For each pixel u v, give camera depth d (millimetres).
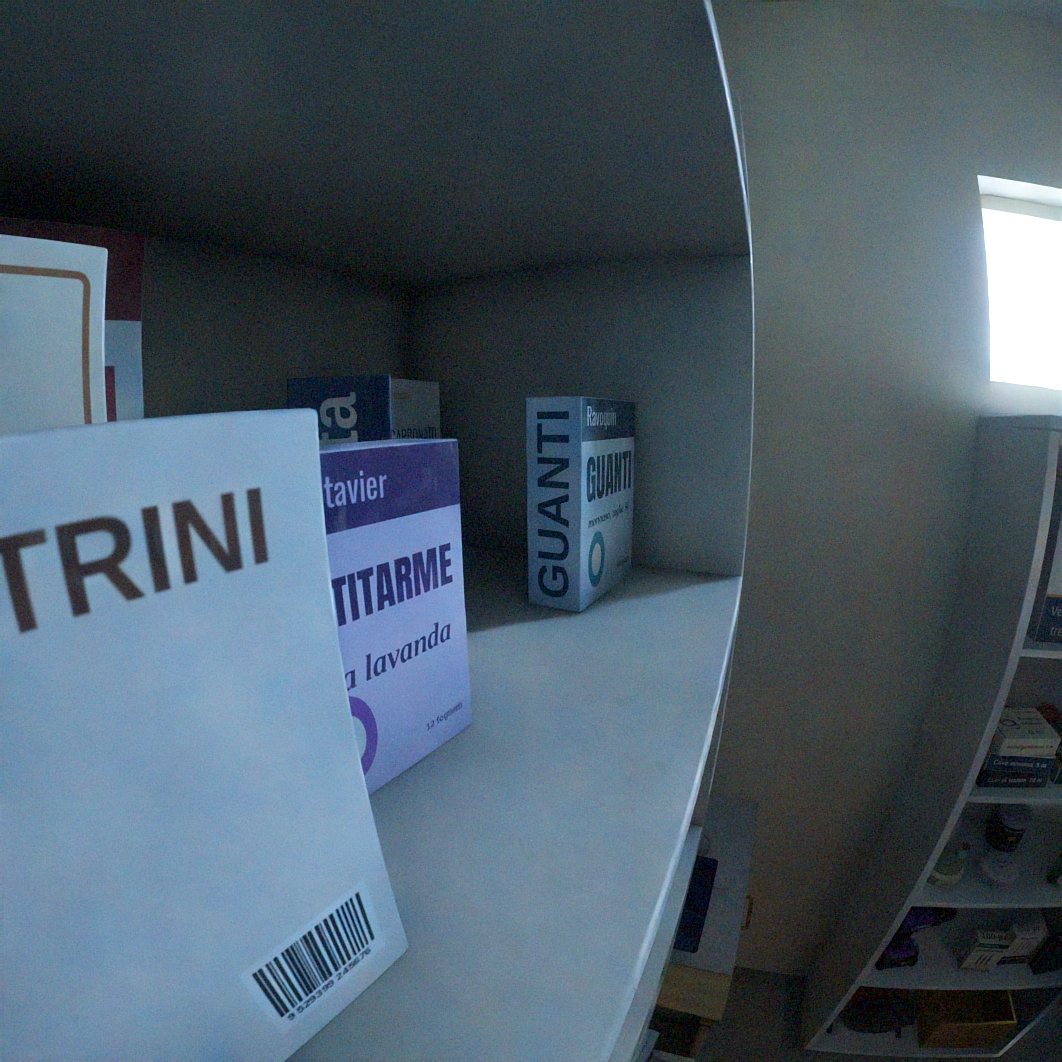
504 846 142
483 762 184
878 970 874
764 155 902
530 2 105
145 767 52
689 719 210
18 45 61
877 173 809
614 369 416
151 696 53
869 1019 898
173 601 56
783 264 952
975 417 845
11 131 95
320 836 79
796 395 1007
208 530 60
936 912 832
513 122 181
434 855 137
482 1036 80
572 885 126
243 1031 59
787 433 1032
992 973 731
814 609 1080
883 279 869
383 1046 75
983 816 939
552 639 296
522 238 338
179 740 57
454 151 205
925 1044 808
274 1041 64
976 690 744
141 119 125
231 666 64
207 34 93
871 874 1045
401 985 92
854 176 834
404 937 100
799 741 1150
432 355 485
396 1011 84
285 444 69
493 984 94
